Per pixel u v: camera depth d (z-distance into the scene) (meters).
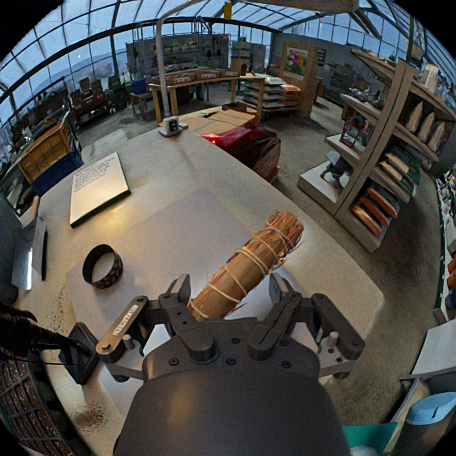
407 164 0.720
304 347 0.073
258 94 2.036
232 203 0.324
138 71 2.950
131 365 0.066
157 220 0.298
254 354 0.067
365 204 1.100
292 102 2.285
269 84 1.819
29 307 0.187
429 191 2.009
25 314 0.086
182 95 2.657
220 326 0.092
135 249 0.267
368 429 0.128
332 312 0.094
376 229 1.108
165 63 3.062
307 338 0.205
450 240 1.071
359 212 1.186
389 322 0.899
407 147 0.864
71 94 2.050
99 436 0.101
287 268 0.261
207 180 0.356
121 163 0.398
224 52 3.765
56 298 0.210
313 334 0.105
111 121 2.651
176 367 0.063
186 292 0.148
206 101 2.916
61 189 0.359
